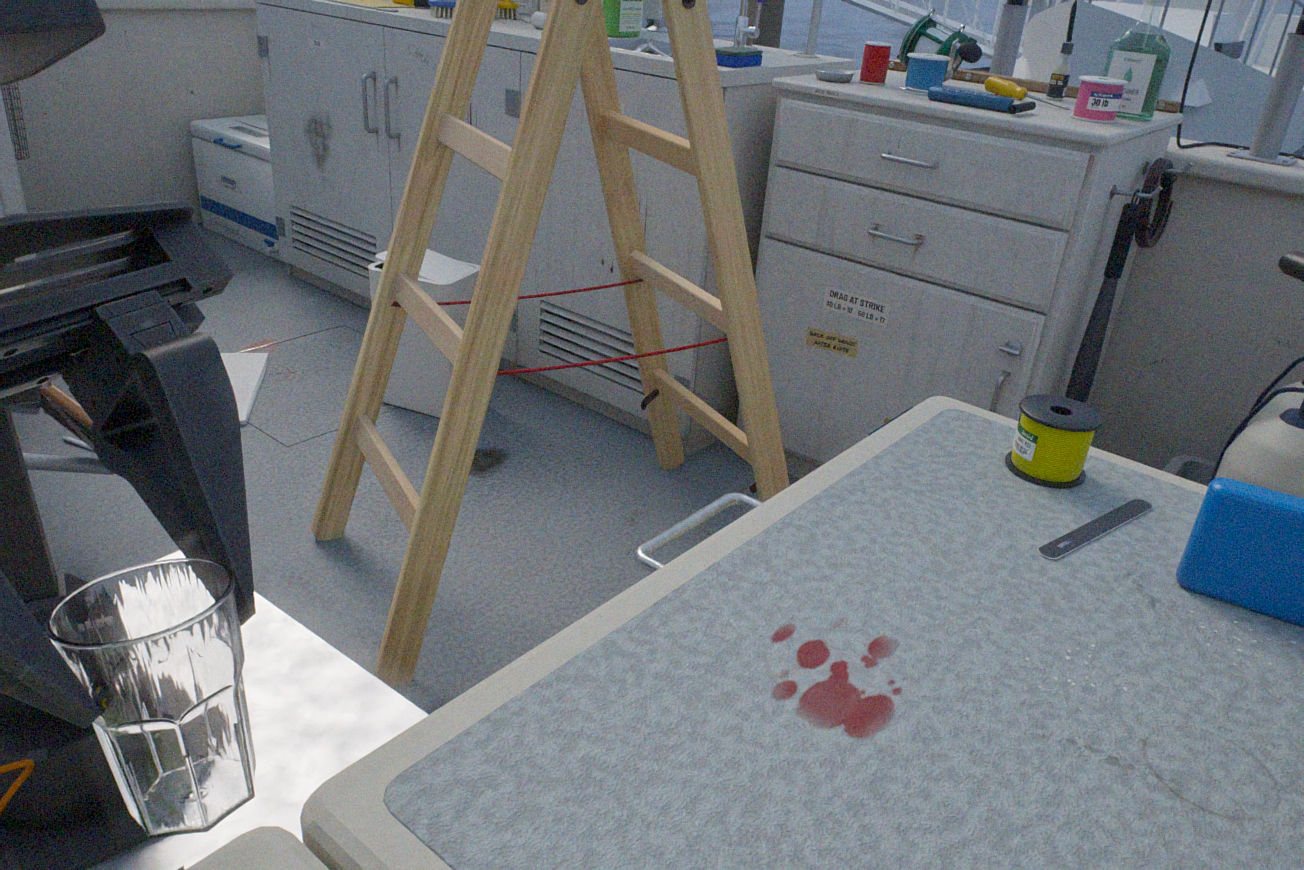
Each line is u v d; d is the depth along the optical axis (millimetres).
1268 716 703
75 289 265
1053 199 1669
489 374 1425
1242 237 1910
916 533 891
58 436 2185
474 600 1765
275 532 1911
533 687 676
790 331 2099
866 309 1964
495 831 567
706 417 1925
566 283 2375
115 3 3192
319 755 829
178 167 3556
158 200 3542
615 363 2365
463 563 1864
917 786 620
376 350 1757
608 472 2216
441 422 1431
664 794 600
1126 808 616
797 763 631
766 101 2061
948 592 812
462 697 666
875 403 2018
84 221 264
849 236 1940
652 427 2177
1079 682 722
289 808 778
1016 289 1757
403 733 634
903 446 1046
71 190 3310
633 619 751
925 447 1048
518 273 1387
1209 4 1823
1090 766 647
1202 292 1985
